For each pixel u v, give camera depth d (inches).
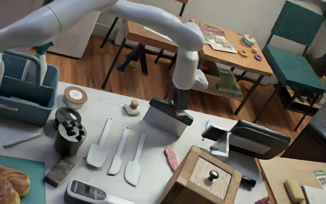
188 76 56.14
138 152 57.78
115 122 60.68
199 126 67.92
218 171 50.98
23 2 93.58
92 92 63.30
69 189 46.33
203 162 51.07
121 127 60.45
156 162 58.27
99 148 54.91
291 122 140.31
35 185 47.35
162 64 132.87
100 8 48.84
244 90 142.19
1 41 41.33
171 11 127.83
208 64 128.60
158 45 105.89
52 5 43.66
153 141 61.07
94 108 60.98
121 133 59.58
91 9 45.79
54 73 58.18
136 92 117.40
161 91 122.44
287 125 137.81
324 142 108.57
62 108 55.50
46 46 52.71
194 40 52.31
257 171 65.70
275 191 69.22
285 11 125.49
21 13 95.42
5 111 51.52
